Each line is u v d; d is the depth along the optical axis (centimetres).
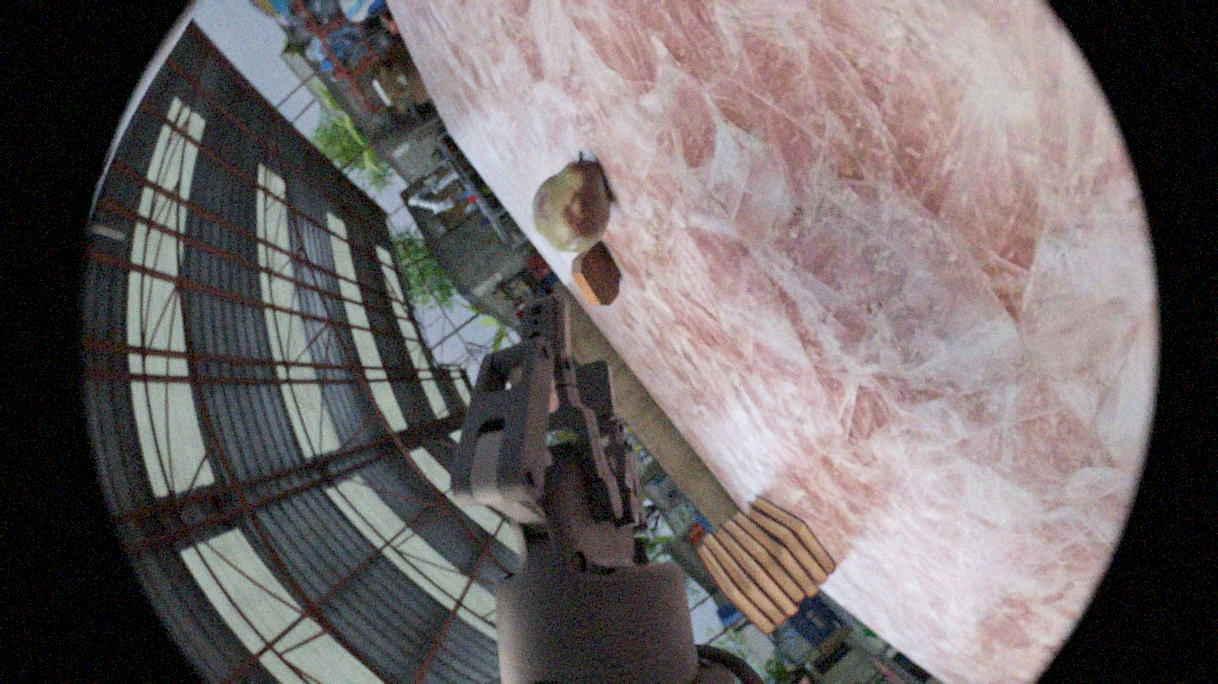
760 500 59.1
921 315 10.0
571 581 8.5
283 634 103.6
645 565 9.7
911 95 5.6
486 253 621.0
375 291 670.8
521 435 8.7
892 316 11.5
